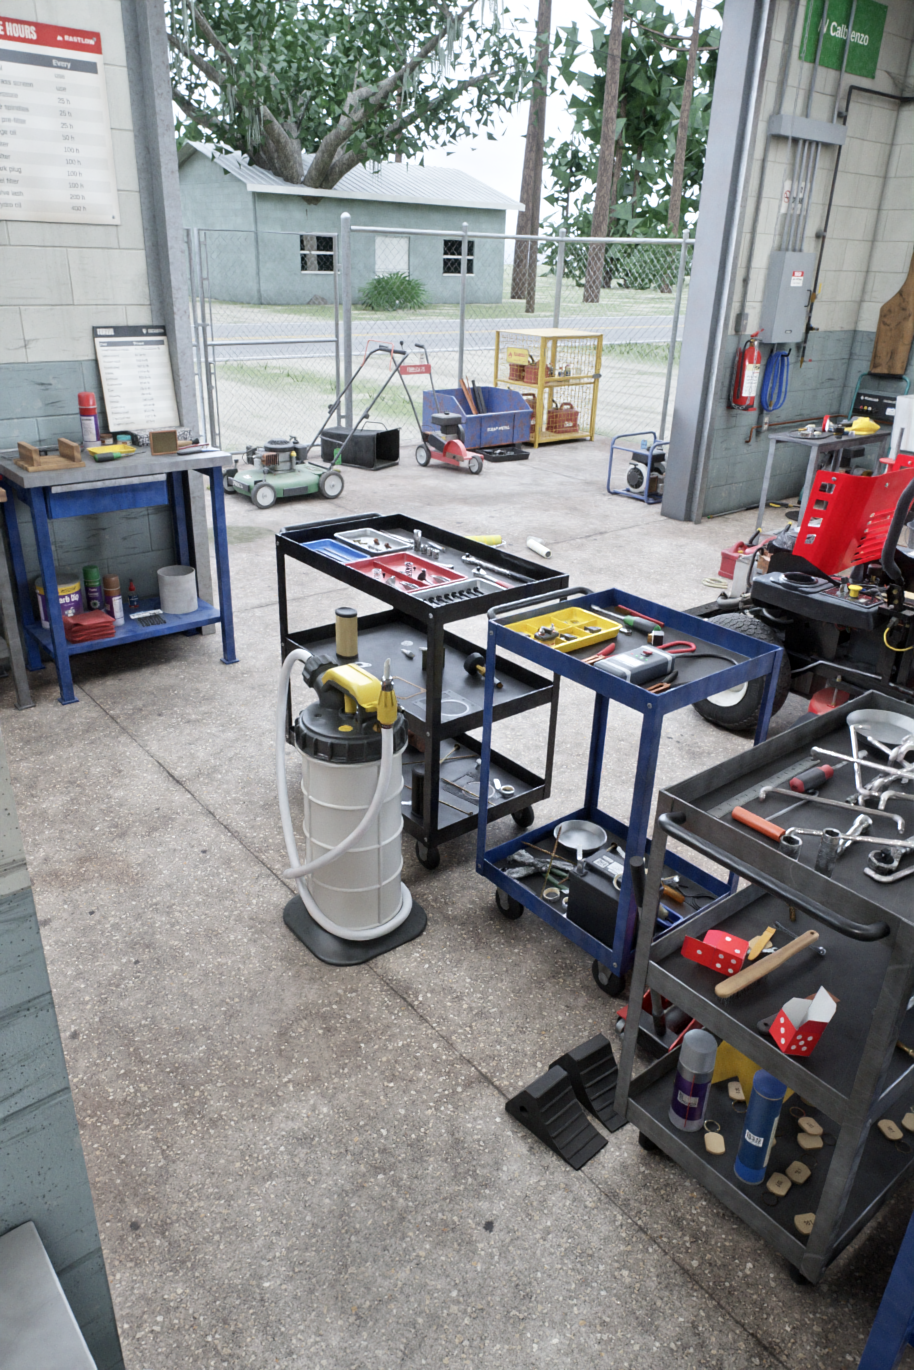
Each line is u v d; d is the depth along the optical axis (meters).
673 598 5.089
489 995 2.321
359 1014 2.250
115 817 2.983
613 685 2.001
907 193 6.611
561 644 2.202
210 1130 1.942
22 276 3.498
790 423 7.013
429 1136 1.946
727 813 1.597
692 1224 1.787
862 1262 1.730
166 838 2.888
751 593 3.451
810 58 5.769
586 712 3.781
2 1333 0.717
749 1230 1.780
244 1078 2.066
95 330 3.715
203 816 3.005
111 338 3.759
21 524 3.802
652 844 1.607
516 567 2.795
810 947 1.806
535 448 8.906
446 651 3.109
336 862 2.354
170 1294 1.637
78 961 2.384
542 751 3.472
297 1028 2.203
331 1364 1.543
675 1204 1.824
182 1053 2.124
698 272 6.018
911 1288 1.330
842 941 1.831
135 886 2.668
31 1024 0.737
